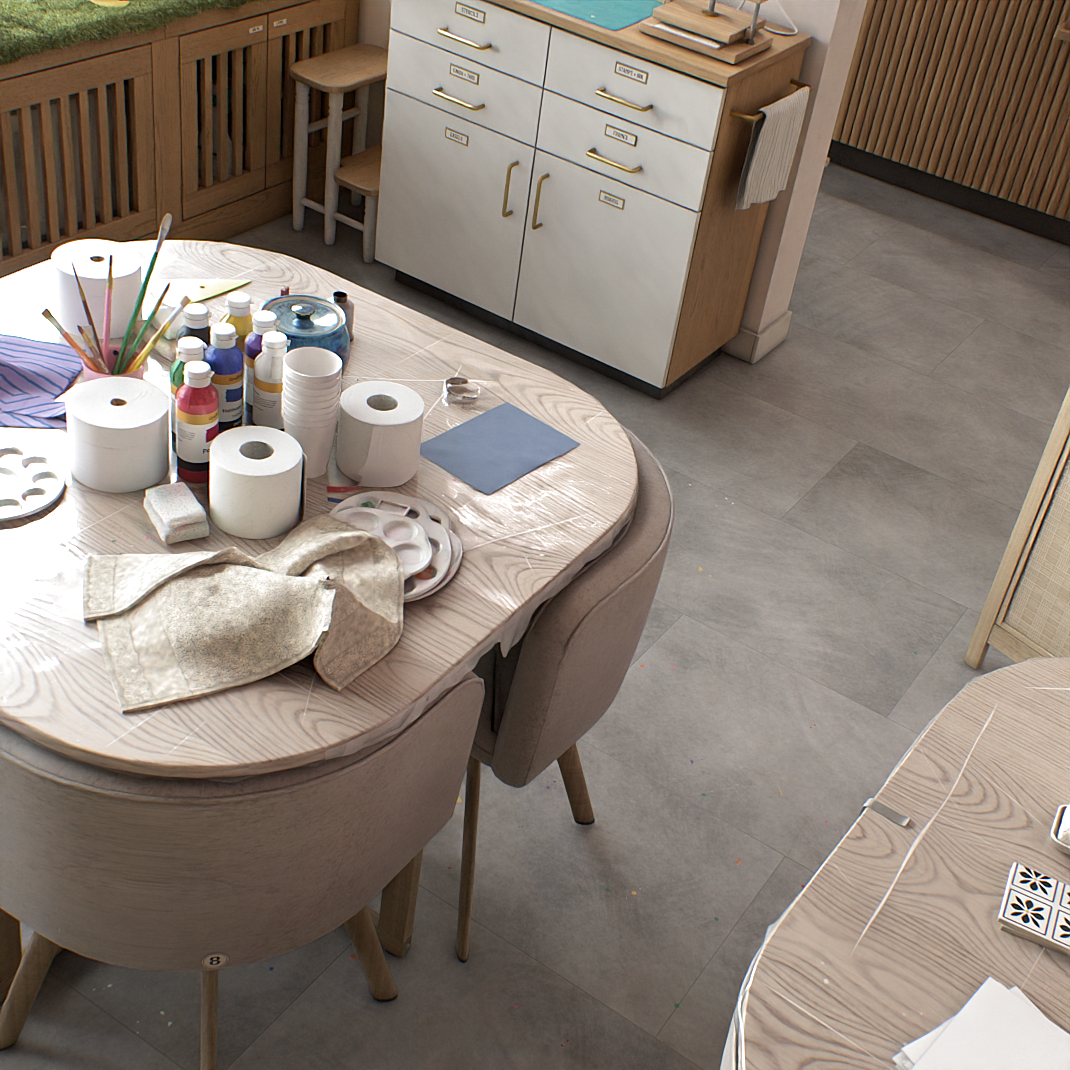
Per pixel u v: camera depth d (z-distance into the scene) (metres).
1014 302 4.682
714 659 3.091
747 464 3.713
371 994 2.333
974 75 4.986
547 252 3.815
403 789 1.833
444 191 3.911
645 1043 2.335
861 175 5.351
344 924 2.220
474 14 3.637
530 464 2.190
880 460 3.819
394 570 1.893
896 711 3.046
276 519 1.953
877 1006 1.508
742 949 2.506
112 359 2.107
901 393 4.117
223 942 1.803
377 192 4.128
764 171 3.586
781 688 3.049
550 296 3.868
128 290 2.277
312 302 2.259
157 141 3.879
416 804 1.901
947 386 4.186
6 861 1.777
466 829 2.335
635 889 2.573
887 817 1.719
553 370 3.946
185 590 1.778
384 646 1.806
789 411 3.953
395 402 2.098
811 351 4.240
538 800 2.703
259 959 1.855
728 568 3.353
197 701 1.707
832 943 1.562
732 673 3.064
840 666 3.134
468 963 2.403
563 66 3.566
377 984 2.299
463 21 3.664
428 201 3.953
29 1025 2.218
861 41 5.133
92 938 1.797
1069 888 1.657
